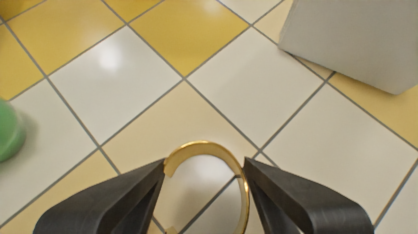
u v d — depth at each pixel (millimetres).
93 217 65
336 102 170
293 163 152
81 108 168
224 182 147
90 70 182
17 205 141
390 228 136
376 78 164
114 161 152
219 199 143
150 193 116
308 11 143
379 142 158
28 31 198
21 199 142
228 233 135
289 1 213
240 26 200
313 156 154
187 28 199
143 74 180
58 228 63
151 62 185
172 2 212
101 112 167
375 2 120
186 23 202
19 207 141
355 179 148
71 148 156
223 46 191
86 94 173
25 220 138
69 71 181
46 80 178
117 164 151
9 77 179
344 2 128
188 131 161
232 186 146
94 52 189
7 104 138
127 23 202
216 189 145
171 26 200
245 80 178
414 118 165
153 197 115
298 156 154
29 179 147
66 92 173
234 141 158
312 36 159
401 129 162
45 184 146
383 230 136
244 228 111
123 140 158
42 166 151
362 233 65
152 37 195
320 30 151
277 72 181
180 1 213
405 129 162
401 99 171
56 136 159
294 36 167
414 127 162
